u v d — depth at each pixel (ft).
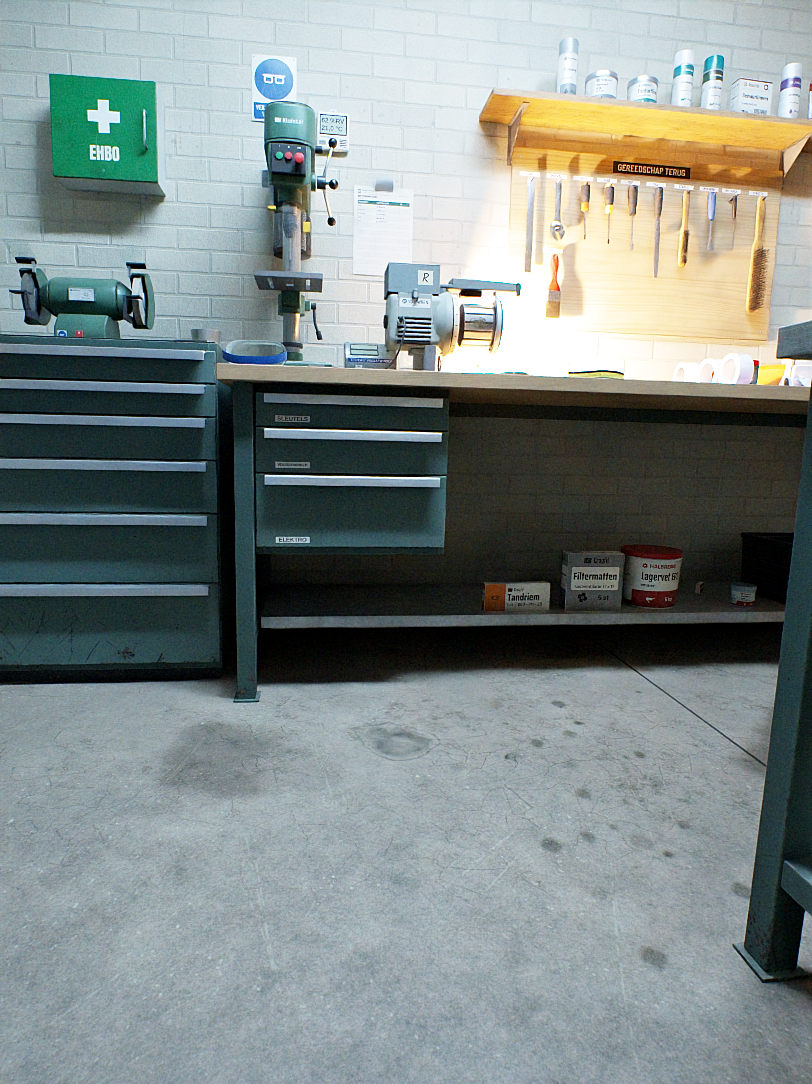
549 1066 2.577
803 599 2.818
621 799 4.558
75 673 6.458
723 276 8.333
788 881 2.913
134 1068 2.522
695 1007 2.864
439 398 5.811
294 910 3.409
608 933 3.298
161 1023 2.724
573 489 8.588
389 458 5.945
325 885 3.608
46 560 6.134
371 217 7.750
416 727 5.629
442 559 8.513
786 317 8.590
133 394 6.005
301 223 7.279
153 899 3.459
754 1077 2.541
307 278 6.473
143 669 6.536
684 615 7.255
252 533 5.863
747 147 8.184
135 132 6.920
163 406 6.054
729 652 7.876
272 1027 2.722
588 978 3.014
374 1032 2.711
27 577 6.136
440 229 7.880
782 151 8.226
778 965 3.036
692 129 7.762
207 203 7.516
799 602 2.842
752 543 8.227
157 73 7.245
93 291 6.653
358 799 4.482
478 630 8.550
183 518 6.123
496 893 3.577
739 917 3.426
